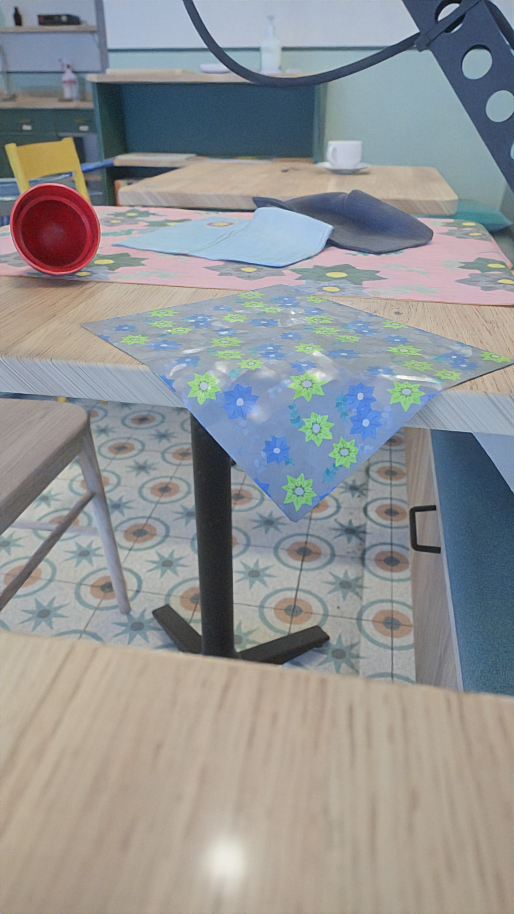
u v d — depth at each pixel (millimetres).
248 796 170
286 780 175
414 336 501
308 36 2497
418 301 591
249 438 426
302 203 919
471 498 803
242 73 373
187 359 451
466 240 850
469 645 598
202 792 171
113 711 194
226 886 151
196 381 432
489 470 864
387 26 2436
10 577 1390
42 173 1661
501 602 636
